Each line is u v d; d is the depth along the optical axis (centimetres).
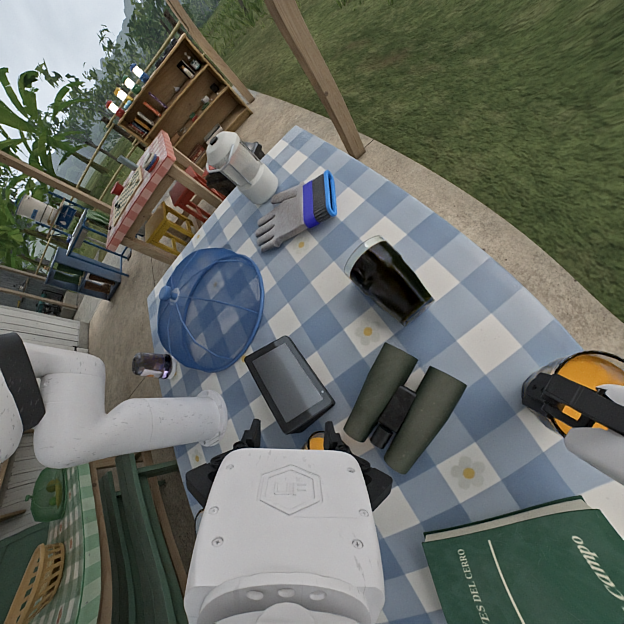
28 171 182.8
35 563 87.2
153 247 169.9
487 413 26.1
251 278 48.2
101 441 27.5
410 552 25.8
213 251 48.4
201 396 51.5
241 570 7.7
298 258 47.4
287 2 65.2
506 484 22.8
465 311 30.2
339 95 104.5
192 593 7.0
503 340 27.0
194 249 70.4
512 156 95.6
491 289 29.0
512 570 18.3
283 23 70.0
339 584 7.1
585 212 74.9
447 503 25.6
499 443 24.5
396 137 130.6
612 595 15.4
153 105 202.7
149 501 122.6
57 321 324.2
